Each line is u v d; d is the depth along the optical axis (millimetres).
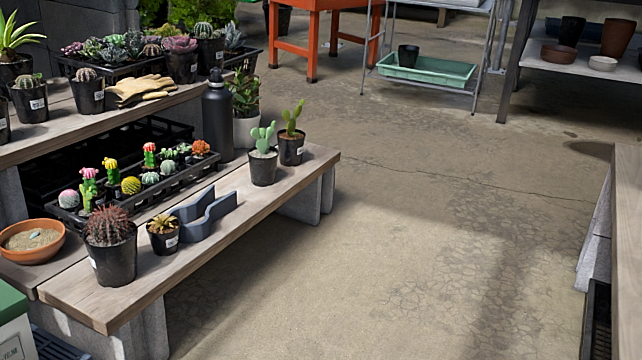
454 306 1430
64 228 1172
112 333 1054
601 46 2763
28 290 1071
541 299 1477
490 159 2305
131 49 1636
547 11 5286
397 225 1780
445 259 1622
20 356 904
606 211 1399
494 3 2527
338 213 1828
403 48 3033
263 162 1451
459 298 1461
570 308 1450
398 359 1250
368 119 2655
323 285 1478
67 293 1056
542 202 1982
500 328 1364
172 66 1624
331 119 2626
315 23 2979
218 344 1260
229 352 1240
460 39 4464
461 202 1947
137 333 1136
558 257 1665
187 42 1620
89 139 1771
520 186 2090
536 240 1746
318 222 1752
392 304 1423
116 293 1065
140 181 1380
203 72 1748
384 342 1297
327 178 1753
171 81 1593
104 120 1379
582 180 2170
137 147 1725
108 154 1747
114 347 1072
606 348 1321
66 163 1609
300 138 1579
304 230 1721
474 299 1461
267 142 1467
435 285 1506
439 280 1527
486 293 1487
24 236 1172
